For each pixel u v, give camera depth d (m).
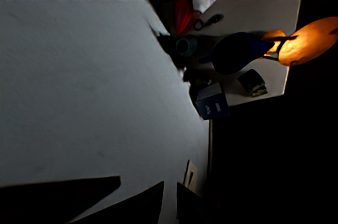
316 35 0.118
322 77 0.656
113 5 0.119
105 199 0.072
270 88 0.291
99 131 0.079
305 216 0.518
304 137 0.801
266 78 0.276
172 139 0.176
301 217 0.523
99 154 0.076
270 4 0.180
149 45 0.175
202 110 0.338
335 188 0.527
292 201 0.587
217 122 1.484
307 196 0.566
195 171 0.223
